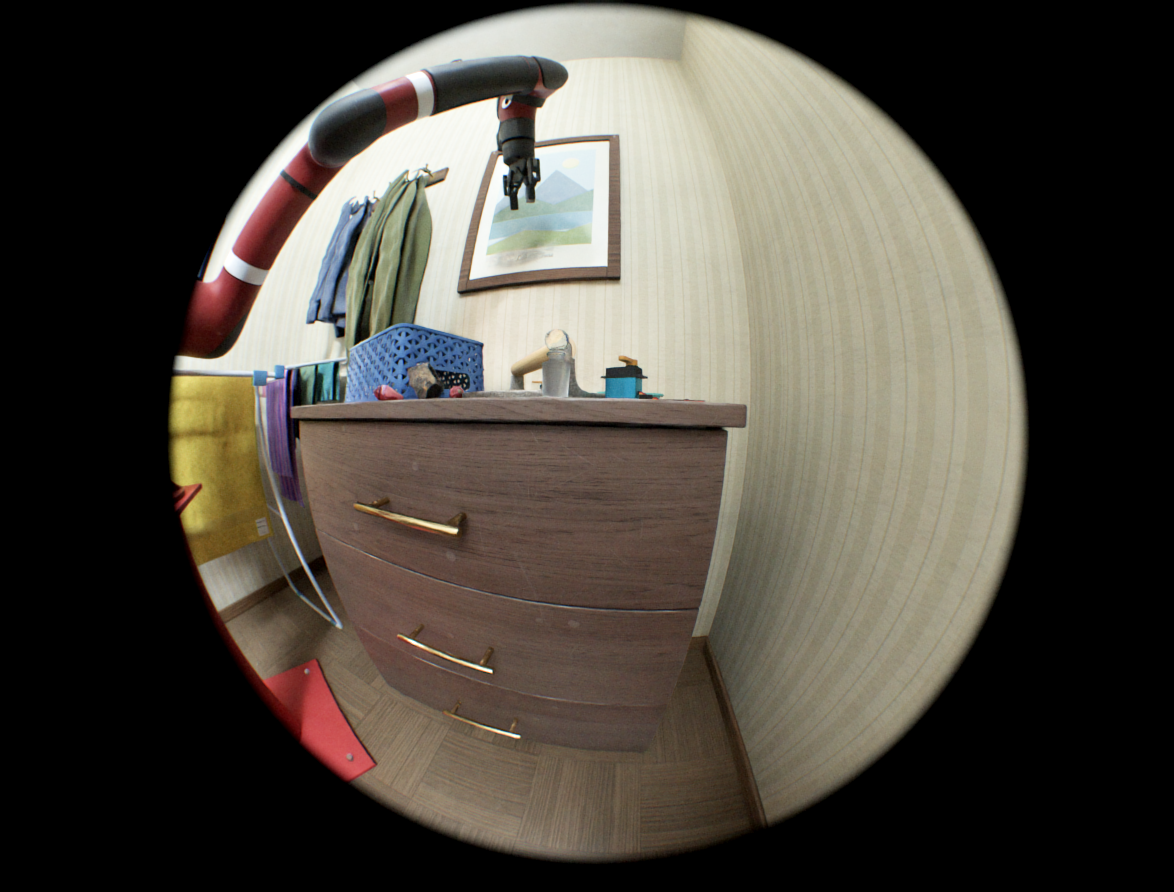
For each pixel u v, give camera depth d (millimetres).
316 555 733
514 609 264
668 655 256
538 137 544
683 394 604
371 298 504
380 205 435
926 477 134
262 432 326
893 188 89
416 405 236
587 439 237
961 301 68
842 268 233
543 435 240
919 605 100
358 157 530
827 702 156
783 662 293
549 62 155
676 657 256
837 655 187
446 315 630
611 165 527
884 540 180
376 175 592
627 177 549
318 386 596
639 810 163
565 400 223
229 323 127
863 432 238
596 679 269
